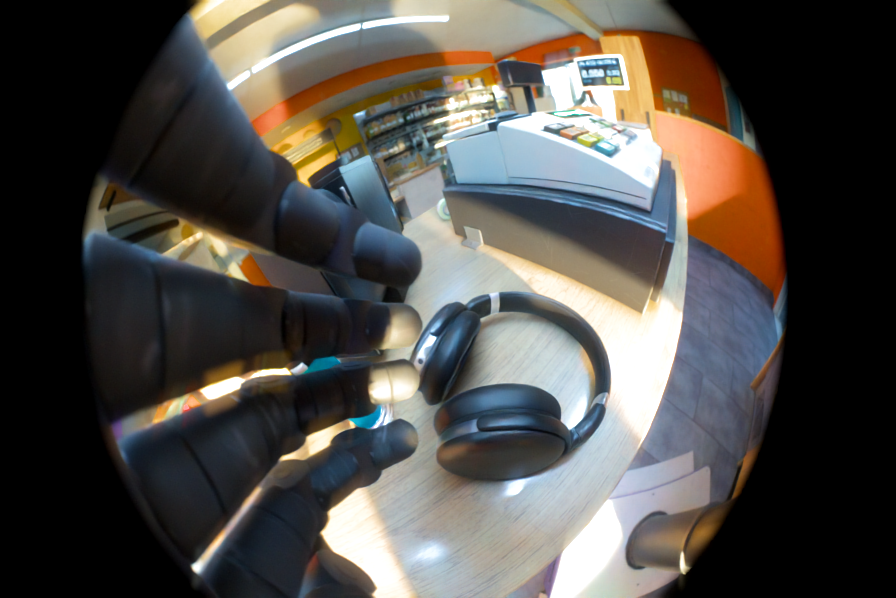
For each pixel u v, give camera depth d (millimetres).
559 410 119
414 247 85
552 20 1663
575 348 193
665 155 487
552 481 119
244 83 1147
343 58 2064
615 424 123
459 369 215
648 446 503
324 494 64
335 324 83
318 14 855
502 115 260
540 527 96
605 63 374
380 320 102
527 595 297
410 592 77
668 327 144
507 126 237
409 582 85
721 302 541
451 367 160
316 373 92
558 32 2137
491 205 327
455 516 126
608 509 324
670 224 129
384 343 105
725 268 597
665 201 137
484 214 356
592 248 206
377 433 105
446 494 143
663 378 118
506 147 262
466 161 352
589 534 298
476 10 1587
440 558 100
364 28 1503
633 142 196
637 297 172
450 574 87
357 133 3992
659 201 142
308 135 3452
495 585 70
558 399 166
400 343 109
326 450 84
